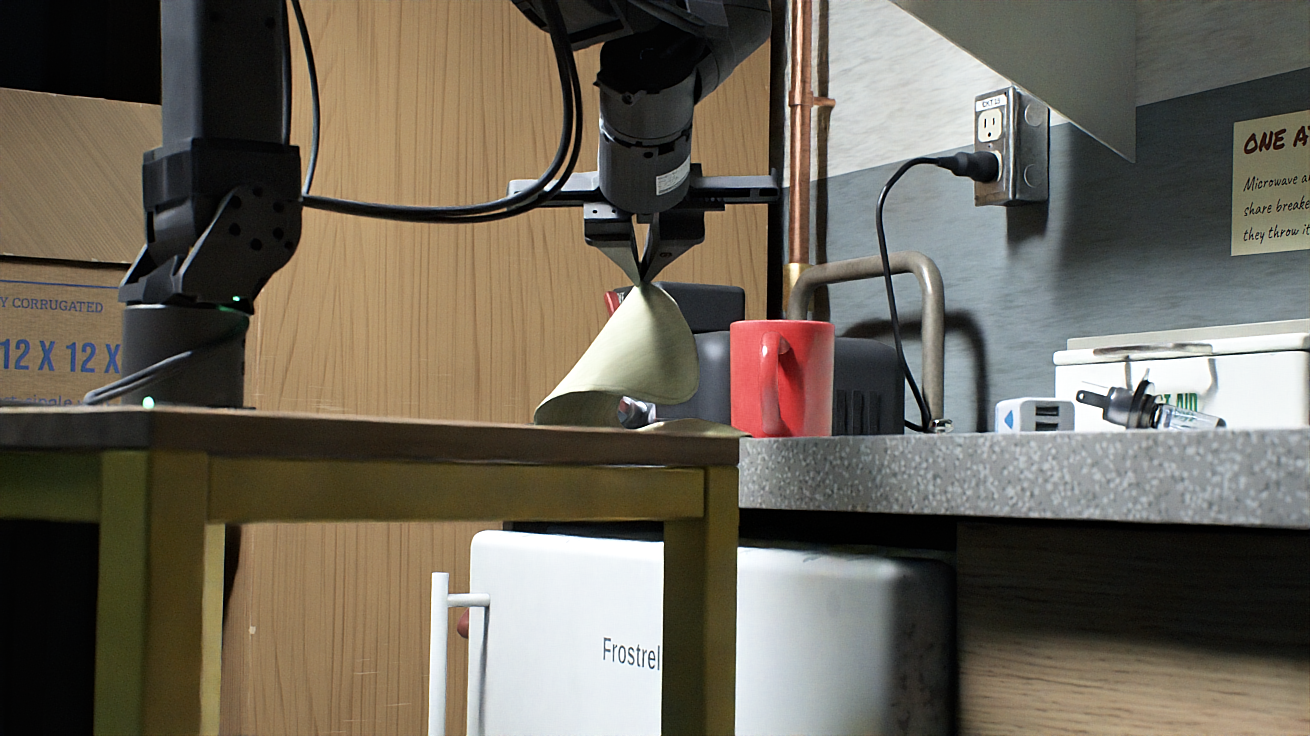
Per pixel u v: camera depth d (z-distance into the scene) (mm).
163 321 992
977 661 1027
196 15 1010
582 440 939
